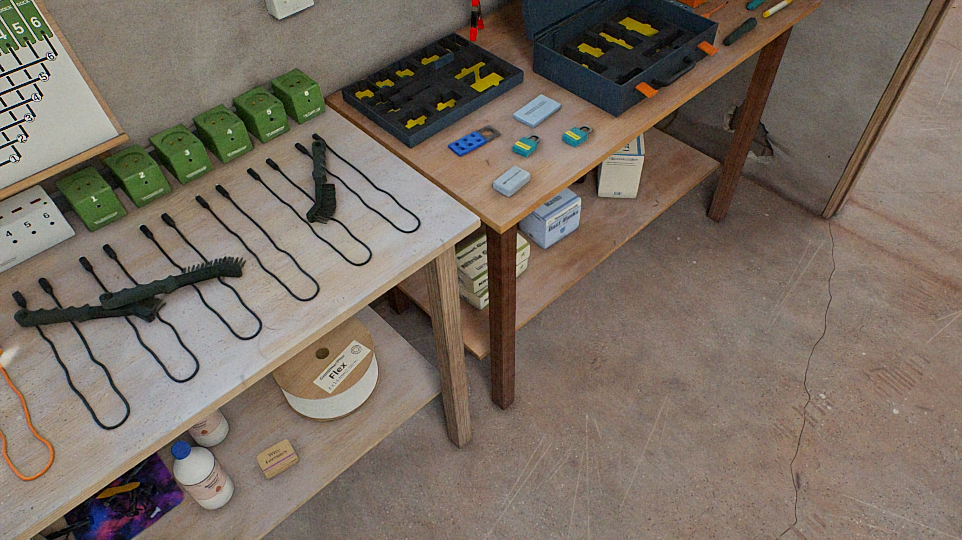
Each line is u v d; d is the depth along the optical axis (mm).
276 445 1637
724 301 2184
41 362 1044
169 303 1113
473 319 1915
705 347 2071
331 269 1151
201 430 1614
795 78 2202
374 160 1335
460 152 1424
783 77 2231
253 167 1331
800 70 2174
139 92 1279
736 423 1903
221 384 1009
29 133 1056
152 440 953
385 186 1284
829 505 1748
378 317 1929
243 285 1134
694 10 1787
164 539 1538
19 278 1158
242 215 1243
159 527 1556
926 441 1854
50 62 1050
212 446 1683
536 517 1746
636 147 2098
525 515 1750
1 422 979
